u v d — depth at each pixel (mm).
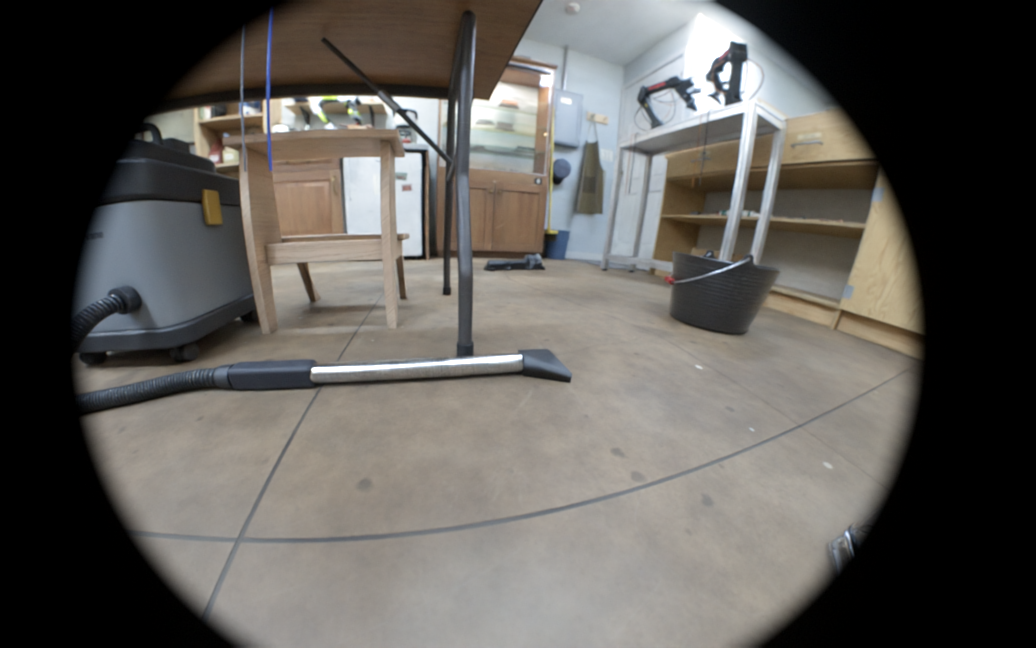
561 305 913
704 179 1516
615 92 2267
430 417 340
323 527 188
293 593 136
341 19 362
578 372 472
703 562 166
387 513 209
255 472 226
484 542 192
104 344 320
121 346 331
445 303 867
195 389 338
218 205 434
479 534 198
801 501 204
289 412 321
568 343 597
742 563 159
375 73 581
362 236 663
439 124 1844
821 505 195
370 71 568
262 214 516
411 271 1506
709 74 1121
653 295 1213
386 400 367
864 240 731
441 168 1996
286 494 210
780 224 1167
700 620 127
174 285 358
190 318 395
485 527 205
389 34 427
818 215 1145
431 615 138
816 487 216
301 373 360
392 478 246
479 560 177
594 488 245
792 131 901
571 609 144
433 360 415
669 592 148
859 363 553
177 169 323
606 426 336
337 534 184
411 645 119
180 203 349
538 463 276
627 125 2322
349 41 434
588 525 207
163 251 330
